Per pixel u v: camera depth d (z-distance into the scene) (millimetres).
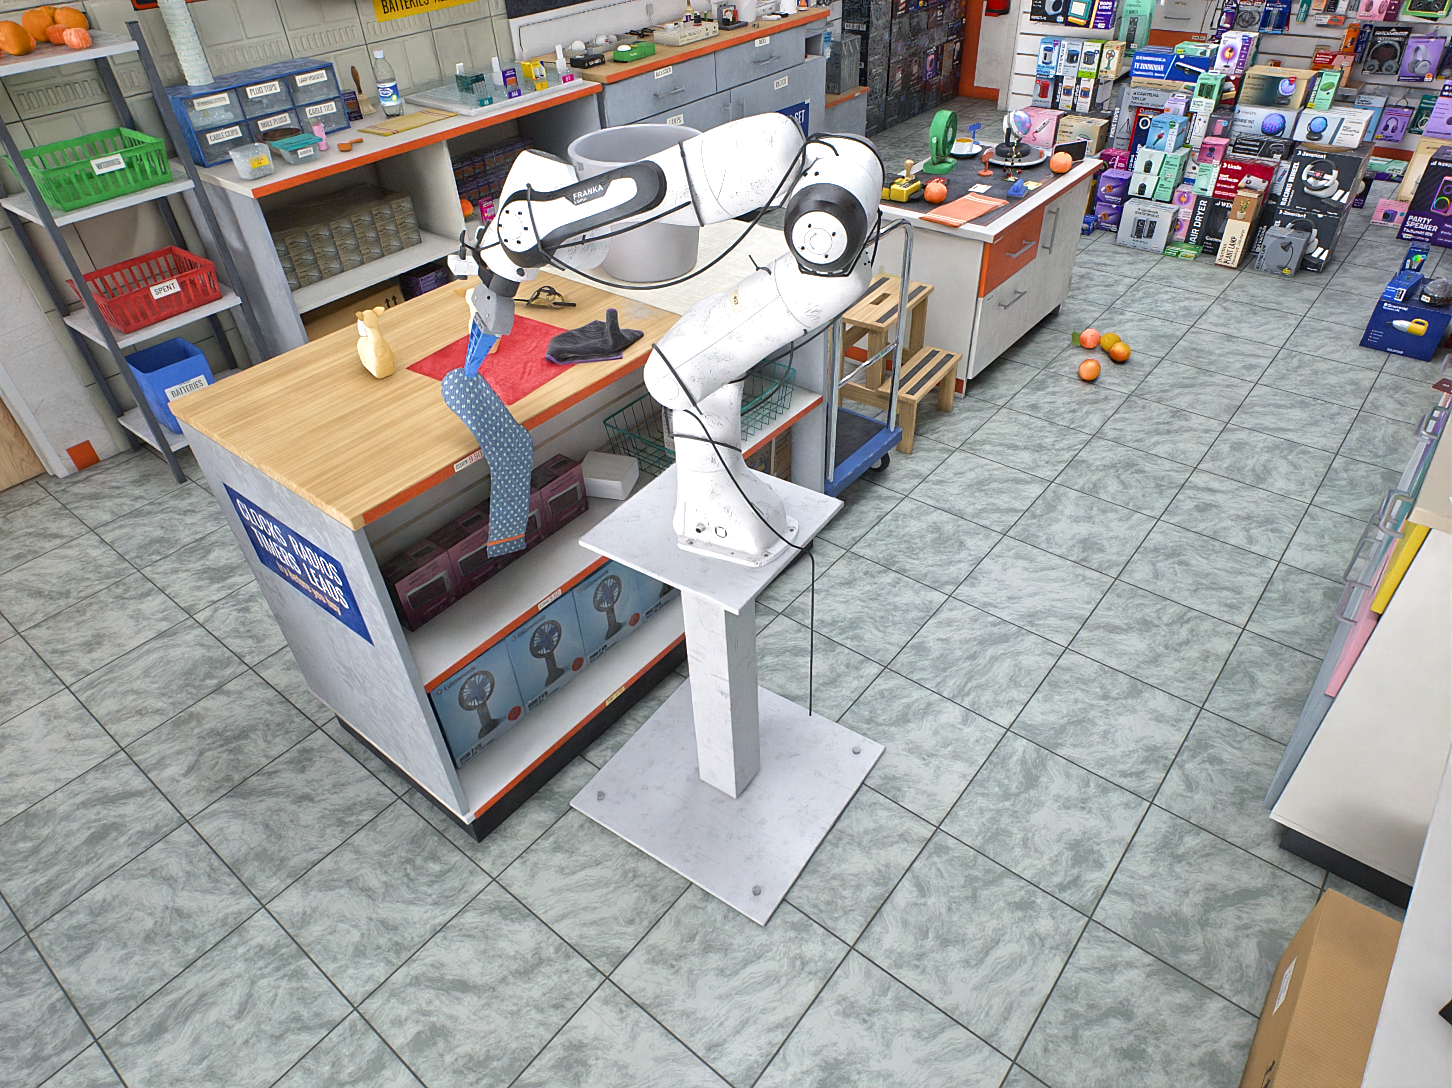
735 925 1809
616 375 1711
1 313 2874
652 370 1314
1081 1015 1648
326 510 1420
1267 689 2215
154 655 2476
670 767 2098
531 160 1283
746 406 2136
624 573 2146
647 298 1939
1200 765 2053
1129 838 1919
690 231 1964
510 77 3389
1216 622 2397
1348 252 4189
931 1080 1576
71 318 2965
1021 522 2759
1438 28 4692
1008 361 3535
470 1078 1611
